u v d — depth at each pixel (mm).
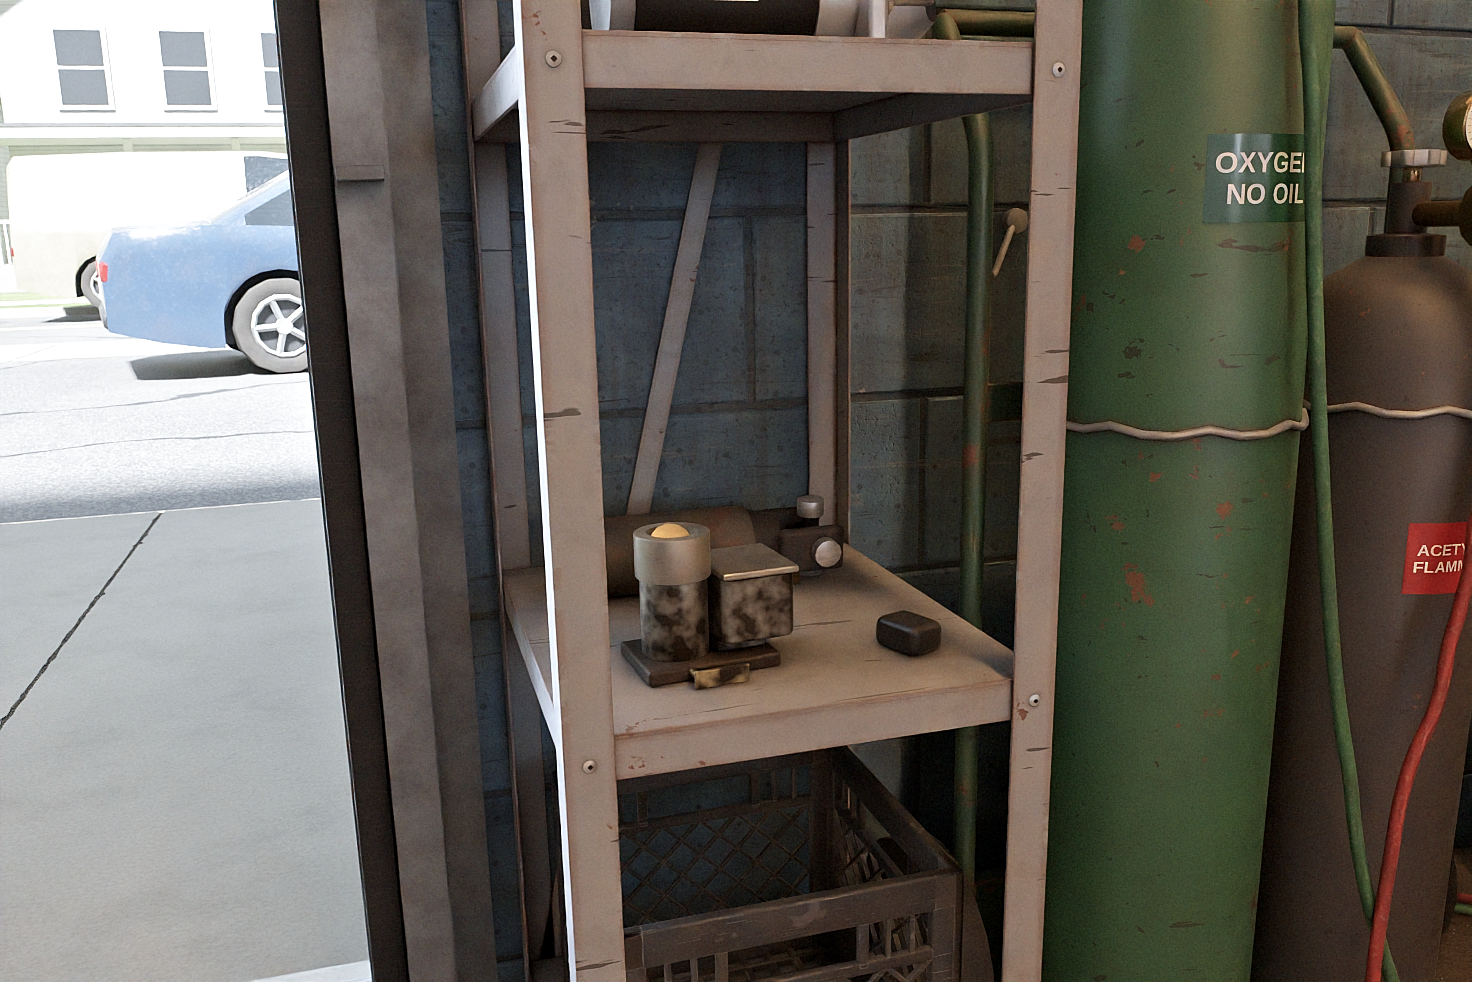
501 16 1111
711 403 1253
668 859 1351
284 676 2520
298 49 1056
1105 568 1054
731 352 1247
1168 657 1044
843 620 1038
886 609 1065
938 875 996
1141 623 1045
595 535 773
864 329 1285
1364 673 1149
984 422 1192
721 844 1368
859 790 1195
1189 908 1097
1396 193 1131
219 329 7826
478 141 1117
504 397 1180
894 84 772
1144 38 948
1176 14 931
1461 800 1715
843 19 834
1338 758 1178
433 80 1106
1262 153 945
